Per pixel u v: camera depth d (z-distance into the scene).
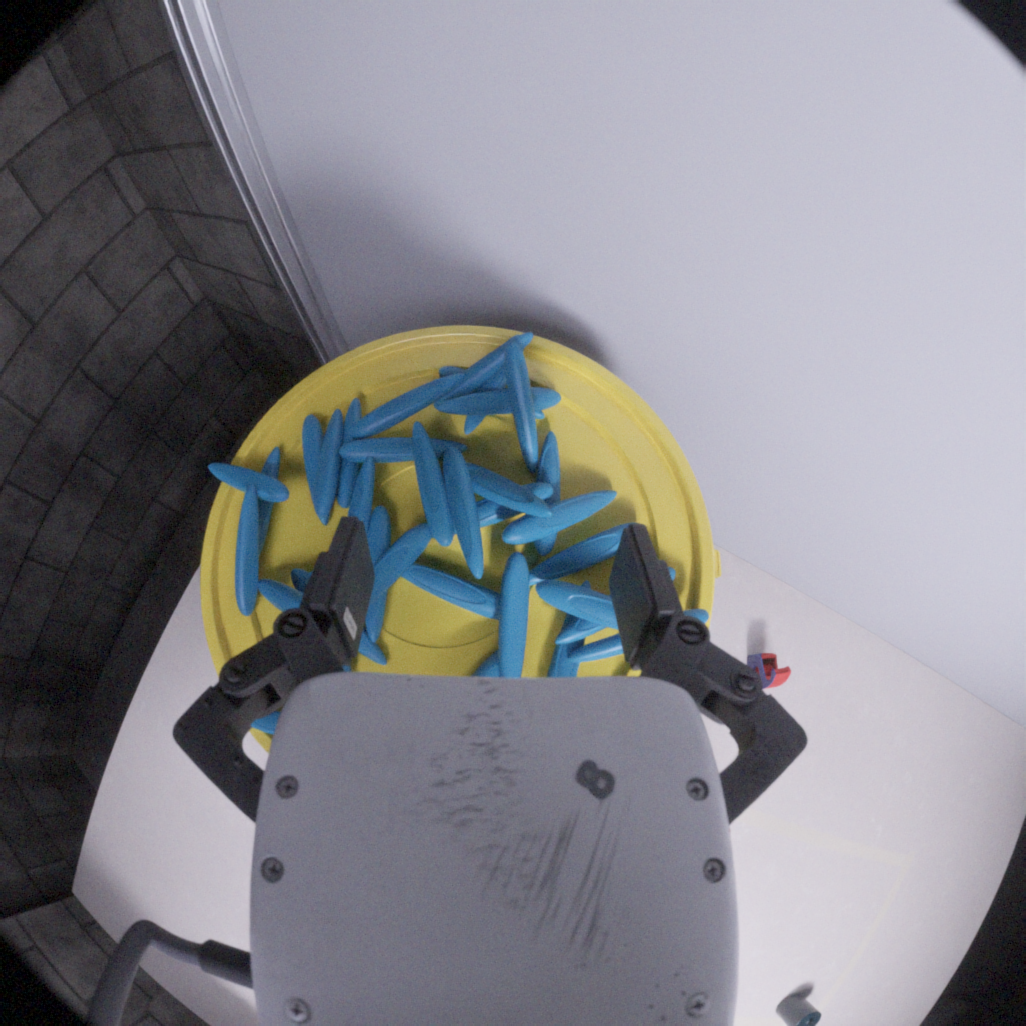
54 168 0.428
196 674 0.558
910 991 0.299
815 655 0.590
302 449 0.281
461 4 0.158
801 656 0.590
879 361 0.254
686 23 0.130
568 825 0.068
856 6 0.072
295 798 0.068
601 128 0.220
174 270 0.973
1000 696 0.484
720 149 0.196
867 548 0.441
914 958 0.340
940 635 0.478
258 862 0.057
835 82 0.118
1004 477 0.236
